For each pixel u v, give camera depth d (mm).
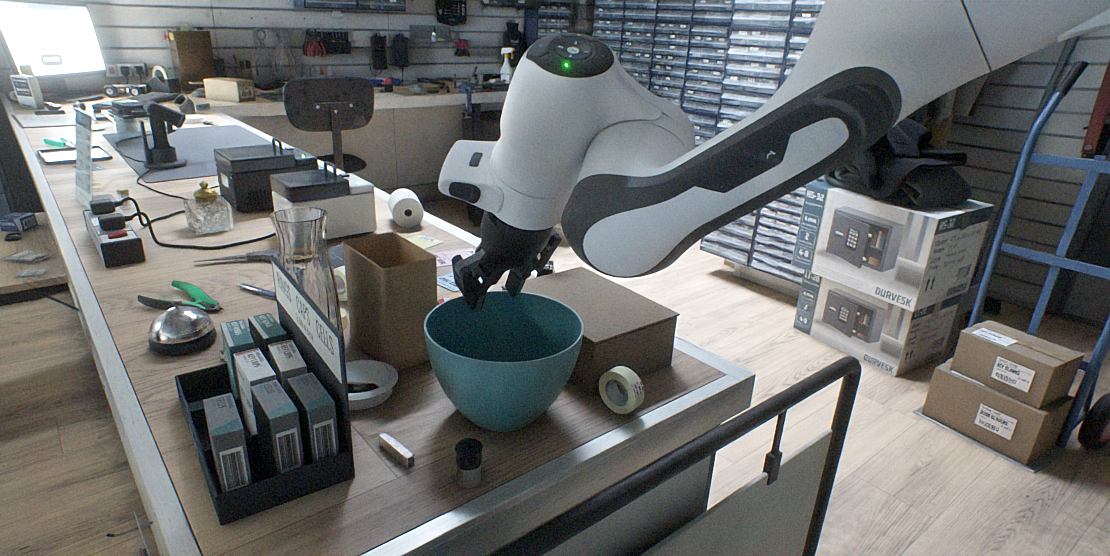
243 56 3587
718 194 470
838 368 980
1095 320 3029
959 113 2876
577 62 520
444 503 641
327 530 604
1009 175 3157
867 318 2592
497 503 644
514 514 662
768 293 3266
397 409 787
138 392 802
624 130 545
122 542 1635
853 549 1698
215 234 1348
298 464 640
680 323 2908
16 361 2418
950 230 2335
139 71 3251
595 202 497
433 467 690
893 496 1894
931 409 2255
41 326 2674
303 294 696
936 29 405
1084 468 2059
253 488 610
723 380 877
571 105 527
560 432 755
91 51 3053
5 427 2056
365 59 4015
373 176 4290
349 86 3062
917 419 2269
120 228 1222
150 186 1670
